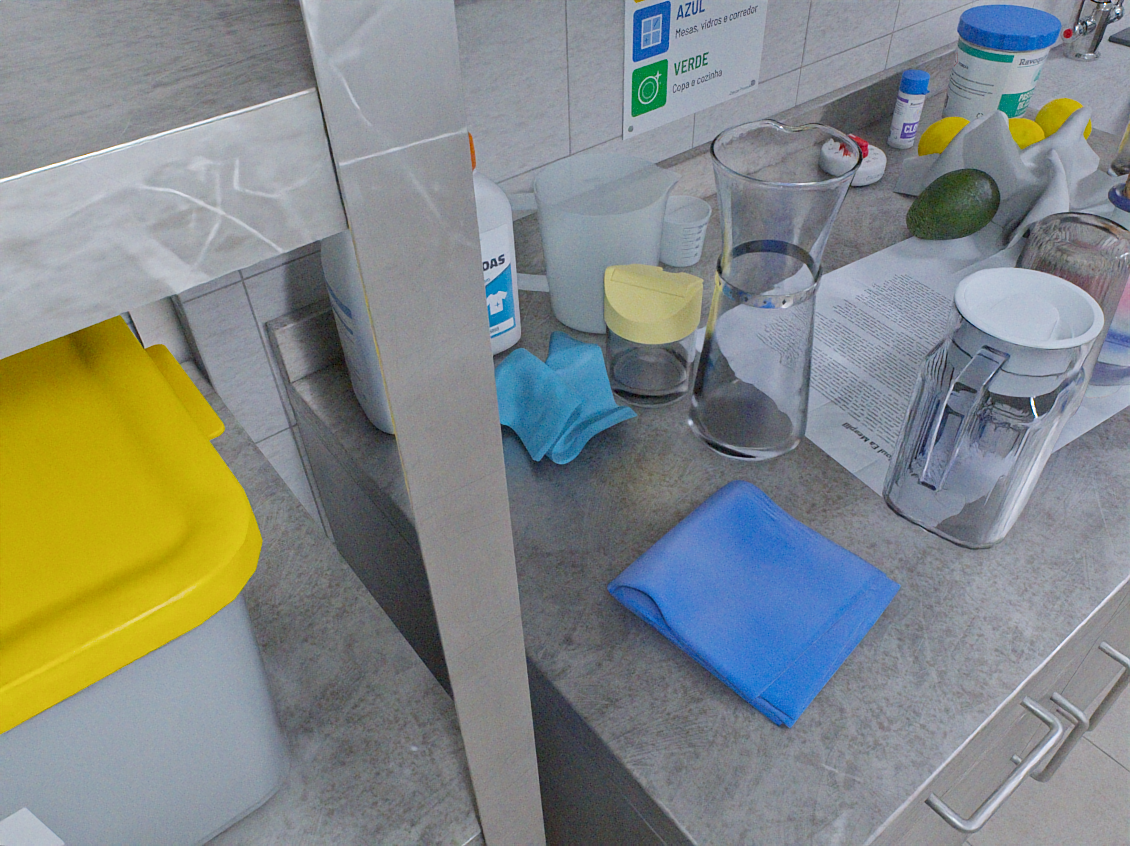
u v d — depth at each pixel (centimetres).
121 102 18.7
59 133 17.6
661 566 60.8
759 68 102.0
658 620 59.8
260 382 82.0
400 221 21.5
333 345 82.1
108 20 22.8
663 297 70.9
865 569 62.3
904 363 80.7
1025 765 66.8
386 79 19.3
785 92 107.6
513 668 36.7
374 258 21.6
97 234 17.8
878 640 59.1
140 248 18.5
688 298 70.3
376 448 74.5
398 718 49.4
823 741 54.0
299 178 19.9
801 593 60.8
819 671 56.5
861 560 63.0
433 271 23.0
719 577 61.7
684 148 101.5
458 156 21.6
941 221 91.6
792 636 58.2
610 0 84.0
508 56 80.2
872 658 58.1
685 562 61.4
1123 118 145.7
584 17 83.2
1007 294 59.5
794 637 58.2
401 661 52.2
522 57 81.2
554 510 68.7
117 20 22.8
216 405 70.1
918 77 107.2
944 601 61.3
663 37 90.3
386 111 19.7
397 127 20.1
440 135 20.9
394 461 73.3
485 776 40.4
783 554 63.2
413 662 52.1
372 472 72.4
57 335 18.3
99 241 17.9
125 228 18.1
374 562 86.0
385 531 76.4
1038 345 52.9
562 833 73.3
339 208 20.9
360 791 46.4
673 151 100.6
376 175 20.4
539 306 89.3
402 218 21.5
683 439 74.2
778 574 62.0
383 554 81.1
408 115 20.1
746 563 62.8
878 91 115.7
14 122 18.1
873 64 115.9
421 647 86.0
